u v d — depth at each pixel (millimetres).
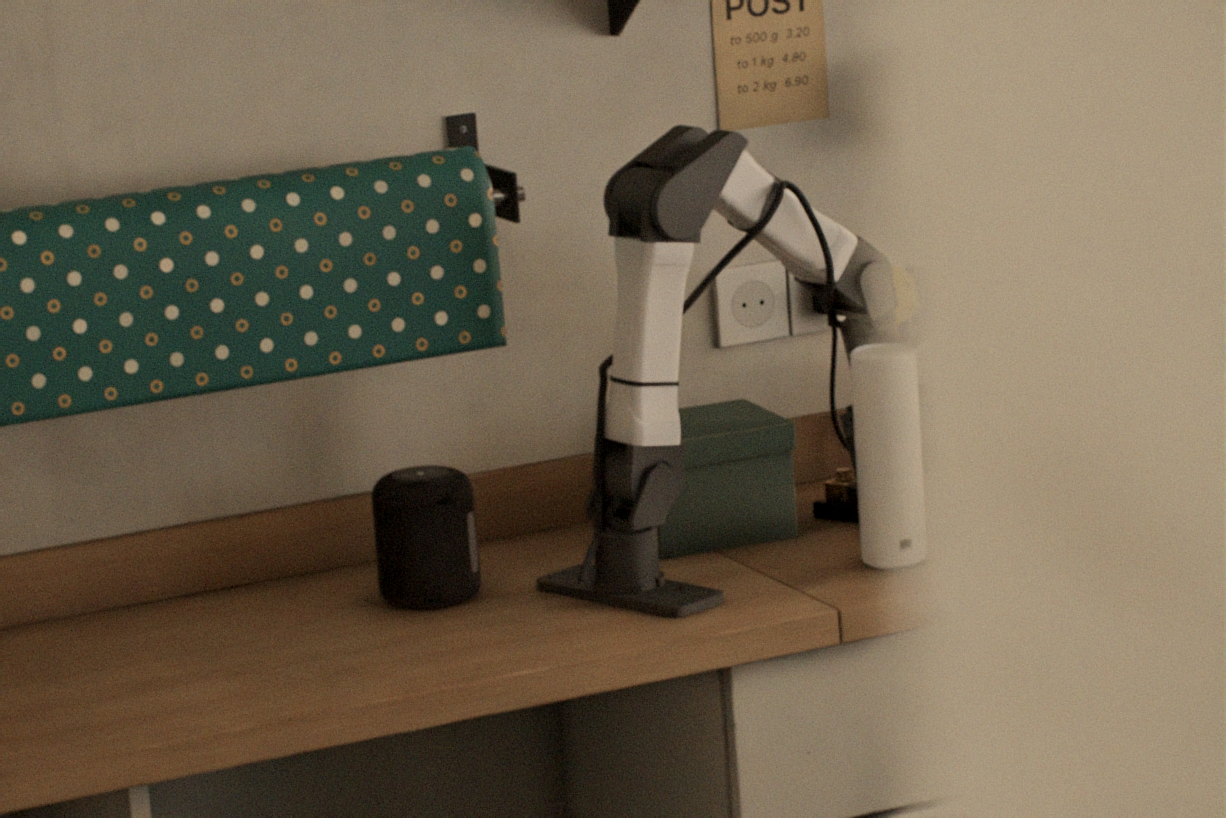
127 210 3451
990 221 163
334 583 3680
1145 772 158
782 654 3439
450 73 3718
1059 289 158
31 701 3353
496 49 3734
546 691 3344
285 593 3657
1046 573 163
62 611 3624
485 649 3410
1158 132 149
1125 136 151
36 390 3420
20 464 3604
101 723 3270
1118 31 151
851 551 3655
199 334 3477
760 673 3461
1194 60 146
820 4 3874
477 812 3845
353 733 3273
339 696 3297
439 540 3539
